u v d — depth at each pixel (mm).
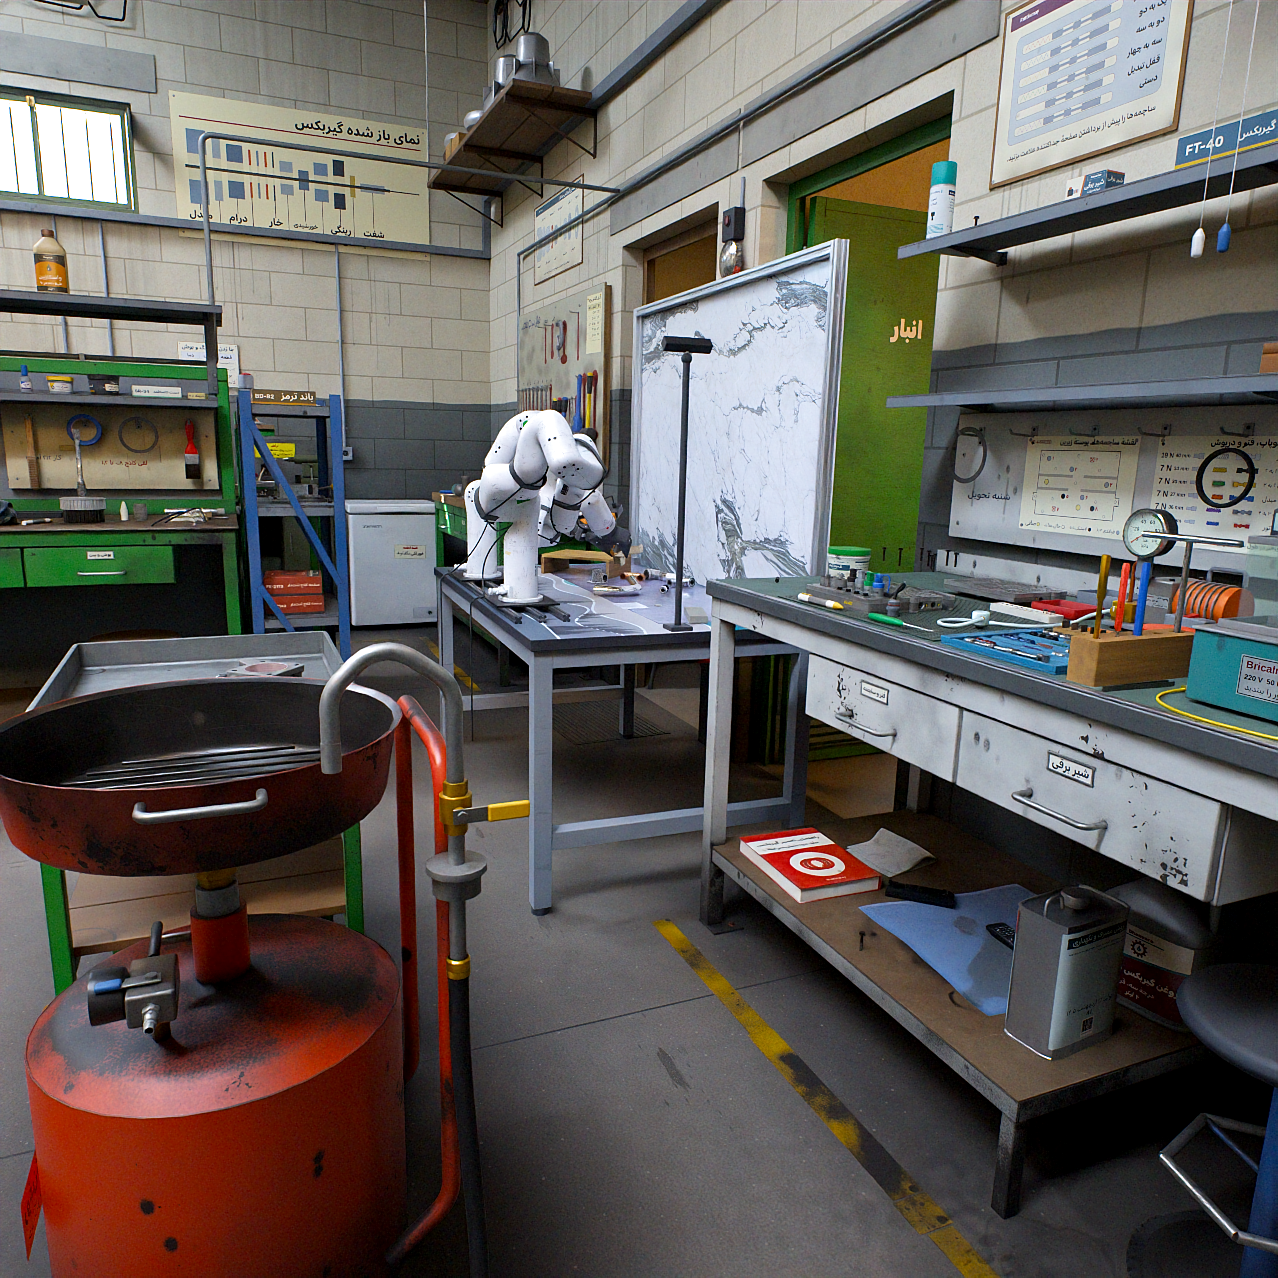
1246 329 1735
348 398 6221
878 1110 1743
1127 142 1928
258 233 5781
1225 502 1757
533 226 5488
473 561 3103
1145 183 1635
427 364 6374
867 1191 1551
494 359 6432
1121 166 1950
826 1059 1886
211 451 3735
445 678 936
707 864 2365
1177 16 1813
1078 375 2079
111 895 1498
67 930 1310
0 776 862
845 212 3249
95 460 3585
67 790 843
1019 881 2196
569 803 3202
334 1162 1023
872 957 1849
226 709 1233
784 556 2716
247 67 5628
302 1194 998
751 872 2208
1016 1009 1589
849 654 1764
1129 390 1688
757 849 2249
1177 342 1861
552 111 4546
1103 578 1280
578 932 2355
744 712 3615
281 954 1148
